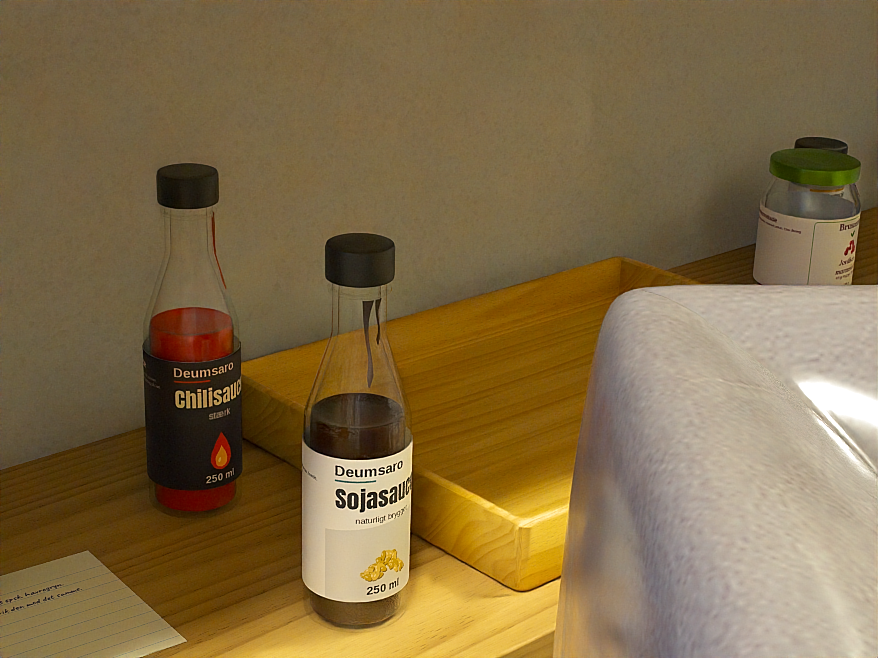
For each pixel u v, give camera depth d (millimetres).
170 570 820
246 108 967
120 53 897
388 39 1026
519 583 807
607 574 478
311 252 1034
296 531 863
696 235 1308
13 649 746
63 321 922
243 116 967
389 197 1066
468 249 1132
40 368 921
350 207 1046
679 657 377
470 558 829
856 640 355
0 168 867
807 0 1318
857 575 388
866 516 431
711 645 364
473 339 1105
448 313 1081
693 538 404
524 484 909
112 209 923
